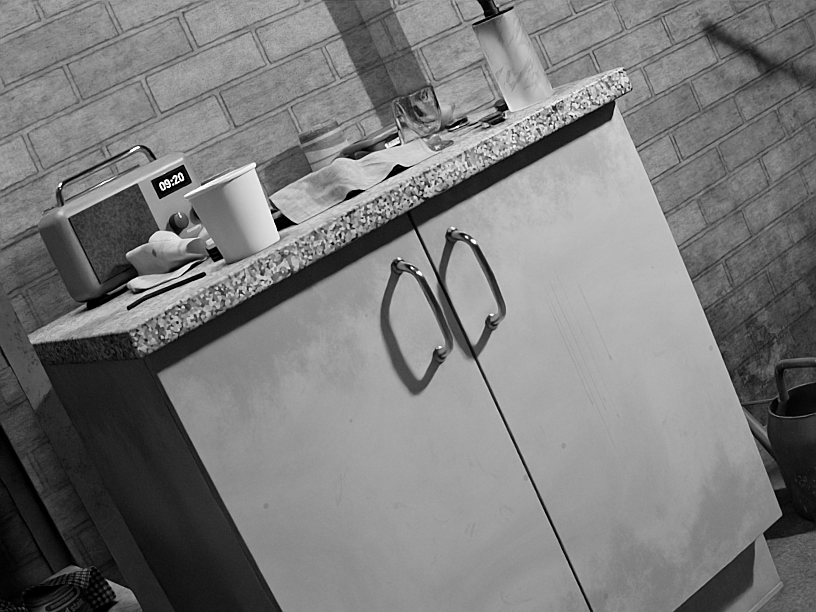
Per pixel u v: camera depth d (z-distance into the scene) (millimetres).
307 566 1591
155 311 1494
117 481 1881
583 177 1845
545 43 2538
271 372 1582
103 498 1574
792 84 2905
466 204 1740
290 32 2252
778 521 2336
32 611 1614
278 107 2233
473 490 1721
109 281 1882
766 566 2087
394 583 1652
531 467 1771
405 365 1679
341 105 2297
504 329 1760
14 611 1704
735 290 2764
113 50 2083
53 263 2015
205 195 1581
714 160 2755
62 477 2002
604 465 1836
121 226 1902
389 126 2147
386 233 1675
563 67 2557
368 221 1622
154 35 2122
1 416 1957
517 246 1779
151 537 1883
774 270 2832
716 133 2764
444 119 2103
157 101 2119
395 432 1666
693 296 1941
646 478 1875
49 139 2021
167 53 2132
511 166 1782
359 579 1627
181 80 2143
